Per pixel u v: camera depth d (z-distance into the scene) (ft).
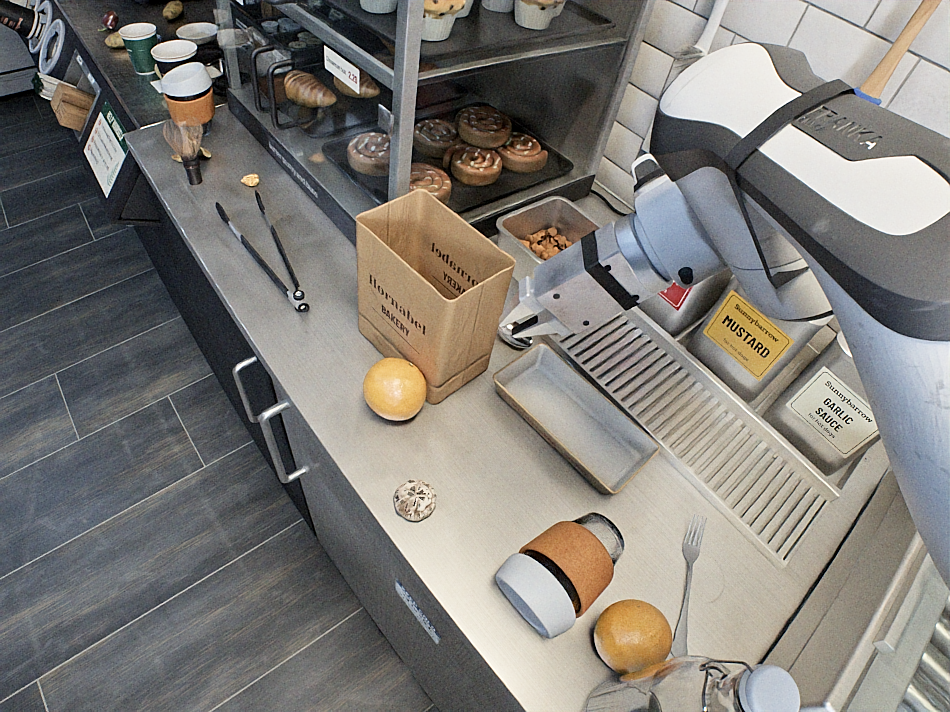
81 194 7.245
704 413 2.325
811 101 0.683
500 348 2.455
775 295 1.048
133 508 4.695
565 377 2.332
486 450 2.128
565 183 3.061
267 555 4.654
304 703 3.960
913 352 0.480
